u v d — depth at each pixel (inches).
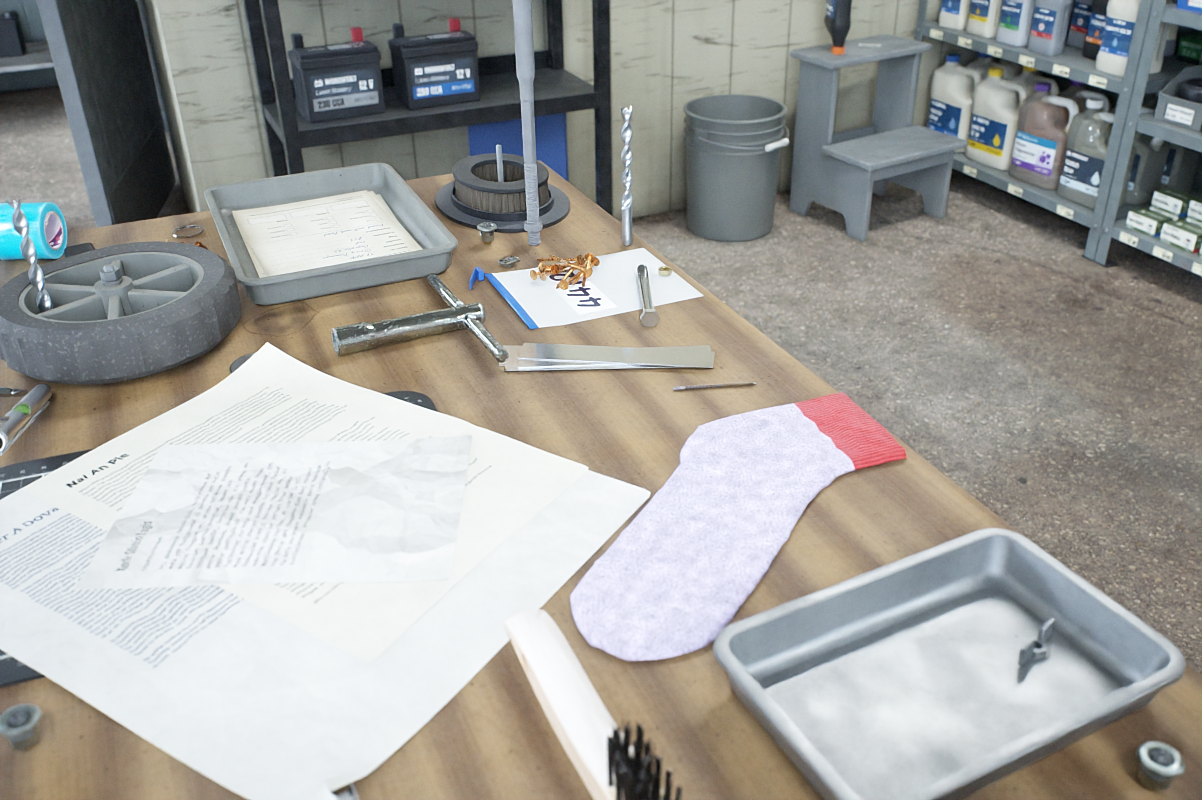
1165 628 71.11
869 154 125.73
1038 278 119.05
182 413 30.65
